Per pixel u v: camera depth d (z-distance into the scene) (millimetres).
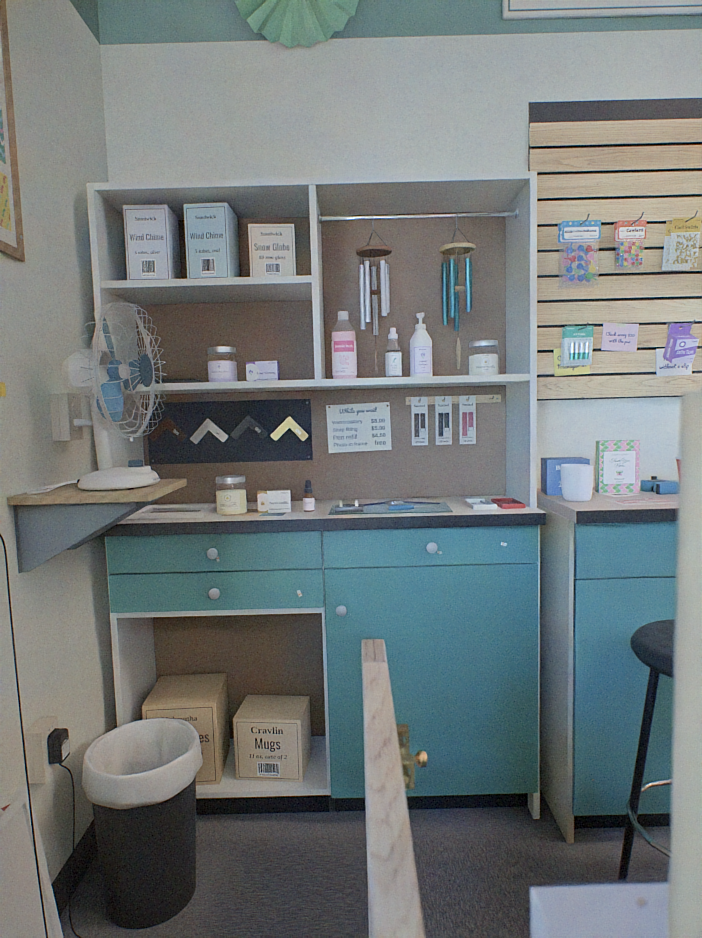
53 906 1298
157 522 1605
